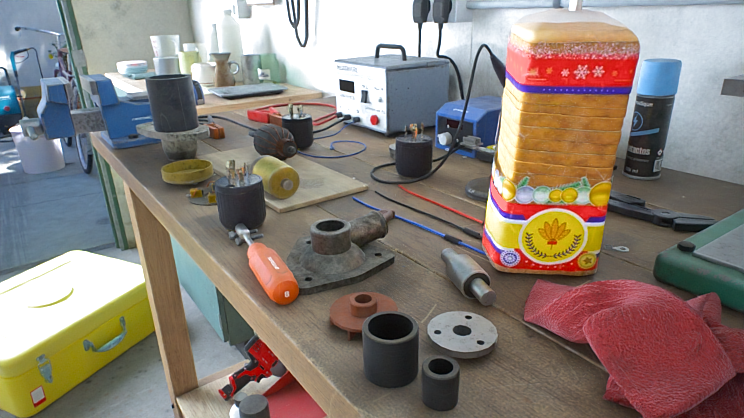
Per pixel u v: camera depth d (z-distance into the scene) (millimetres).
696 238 523
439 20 1070
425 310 469
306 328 448
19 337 1630
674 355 338
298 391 1435
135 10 2394
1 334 1649
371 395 370
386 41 1335
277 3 1770
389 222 659
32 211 3253
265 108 1406
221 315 1699
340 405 379
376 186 789
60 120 1003
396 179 817
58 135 1008
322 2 1538
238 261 570
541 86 440
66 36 2311
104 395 1682
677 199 703
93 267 2055
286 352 449
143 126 966
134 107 1065
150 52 2481
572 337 395
